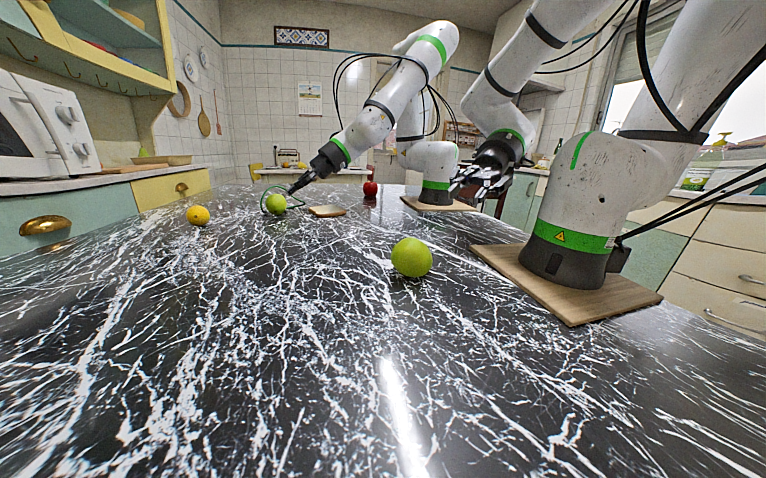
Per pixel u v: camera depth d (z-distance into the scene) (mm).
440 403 171
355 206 829
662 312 272
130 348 190
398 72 608
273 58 2148
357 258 423
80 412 131
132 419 132
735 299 651
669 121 269
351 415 160
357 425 153
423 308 291
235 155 2453
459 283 352
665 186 302
